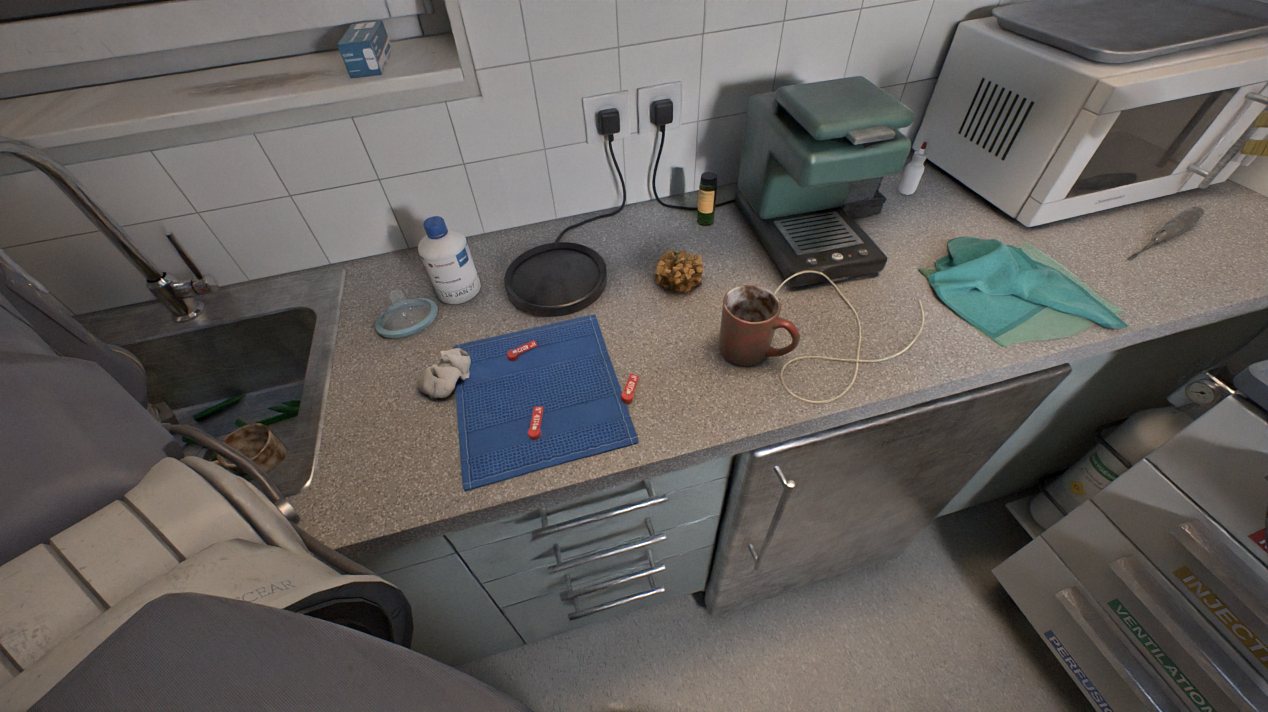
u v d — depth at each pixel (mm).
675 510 888
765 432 687
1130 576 894
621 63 876
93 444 216
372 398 766
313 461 694
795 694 1237
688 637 1333
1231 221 921
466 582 874
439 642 1047
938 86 1033
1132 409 1143
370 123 841
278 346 959
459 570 834
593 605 1134
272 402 994
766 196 900
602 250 977
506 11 780
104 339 889
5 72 801
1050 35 830
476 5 765
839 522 1041
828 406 707
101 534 194
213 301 941
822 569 1269
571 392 748
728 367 765
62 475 201
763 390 732
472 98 854
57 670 155
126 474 214
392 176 911
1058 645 1113
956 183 1057
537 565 901
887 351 767
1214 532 788
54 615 175
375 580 206
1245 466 733
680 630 1345
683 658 1302
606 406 727
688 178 1072
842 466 839
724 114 991
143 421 247
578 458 673
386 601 226
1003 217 970
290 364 992
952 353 757
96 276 900
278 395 1005
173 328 897
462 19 780
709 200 967
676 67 905
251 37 849
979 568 1403
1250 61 776
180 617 127
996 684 1226
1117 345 783
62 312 548
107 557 189
